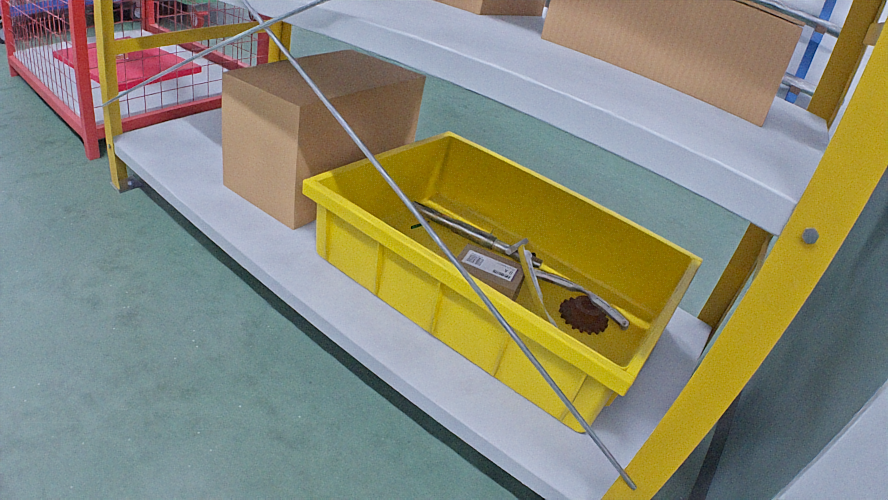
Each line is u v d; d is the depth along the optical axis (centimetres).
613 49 52.4
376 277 74.2
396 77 93.6
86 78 105.8
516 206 95.4
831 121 60.4
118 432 62.8
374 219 70.1
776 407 55.0
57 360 69.3
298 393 75.1
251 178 88.6
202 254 96.4
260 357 79.2
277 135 80.0
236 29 116.0
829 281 60.4
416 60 46.5
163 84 140.1
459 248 91.0
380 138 95.4
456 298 66.7
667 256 80.6
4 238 87.9
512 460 58.6
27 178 105.8
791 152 41.5
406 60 47.2
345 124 54.3
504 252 90.5
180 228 101.6
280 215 87.6
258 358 78.9
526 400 66.1
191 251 96.4
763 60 43.8
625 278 86.7
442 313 69.4
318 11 51.6
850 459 33.4
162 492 57.8
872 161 26.7
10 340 69.7
